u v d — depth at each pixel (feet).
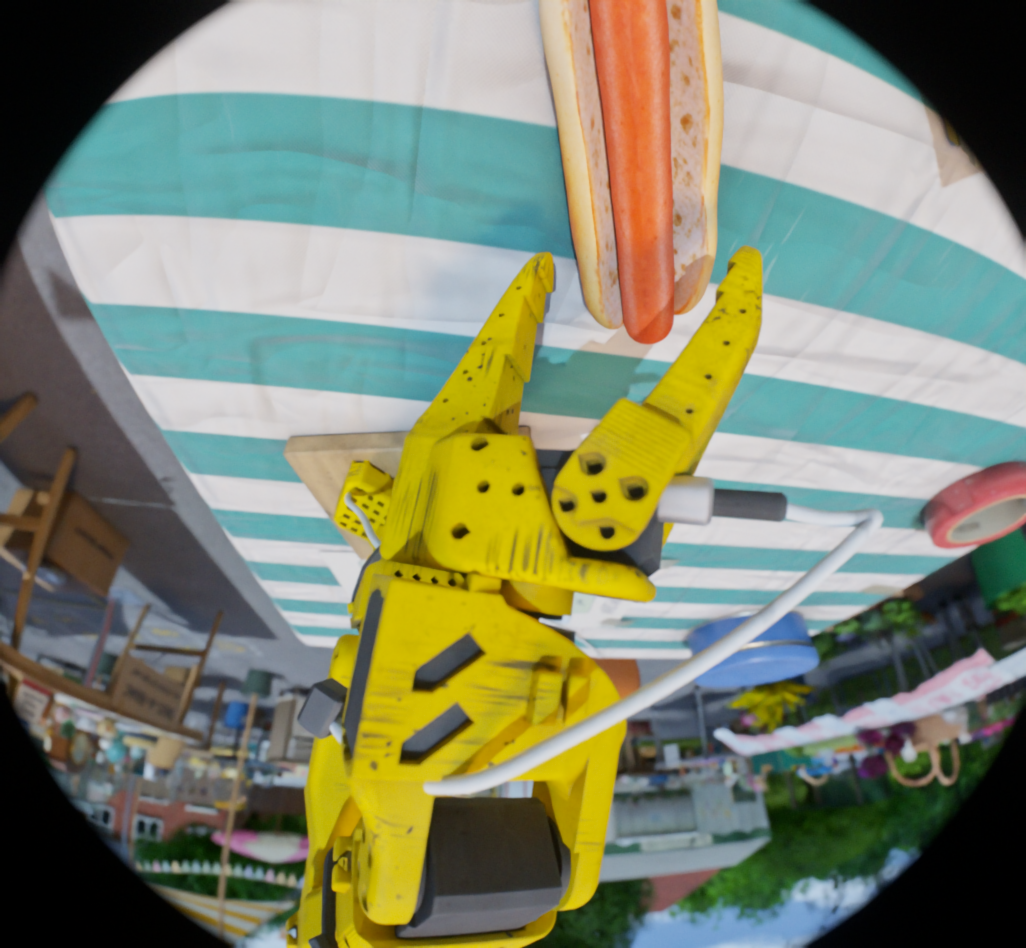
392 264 0.636
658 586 1.589
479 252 0.625
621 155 0.429
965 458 1.013
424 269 0.643
